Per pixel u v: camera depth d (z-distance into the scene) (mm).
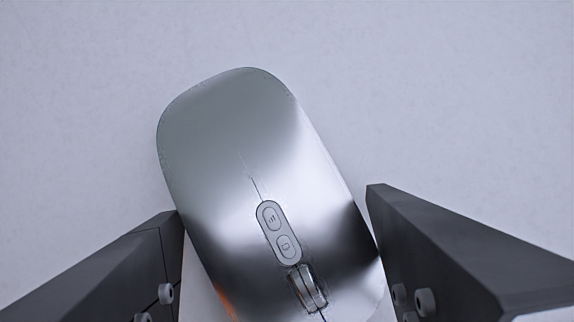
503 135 168
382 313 157
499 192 164
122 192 167
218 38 178
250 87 159
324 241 141
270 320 141
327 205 142
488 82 172
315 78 174
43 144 171
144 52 177
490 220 162
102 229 164
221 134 151
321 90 173
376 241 148
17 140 172
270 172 144
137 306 104
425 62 174
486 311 64
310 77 174
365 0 180
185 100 163
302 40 177
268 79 160
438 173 166
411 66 174
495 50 175
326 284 142
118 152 170
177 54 177
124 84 175
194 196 144
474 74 173
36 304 79
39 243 164
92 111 173
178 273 143
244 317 141
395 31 177
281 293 141
